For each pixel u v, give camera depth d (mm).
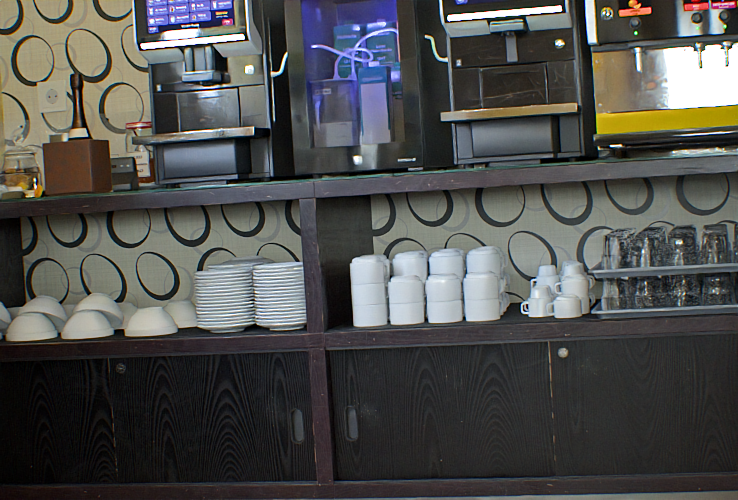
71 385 3743
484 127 3468
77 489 3717
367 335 3525
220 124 3717
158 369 3663
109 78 4275
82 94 4079
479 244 4054
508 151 3458
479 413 3507
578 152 3519
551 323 3425
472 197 4052
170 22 3628
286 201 4172
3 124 4357
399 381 3548
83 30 4287
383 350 3553
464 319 3629
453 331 3477
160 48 3654
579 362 3426
